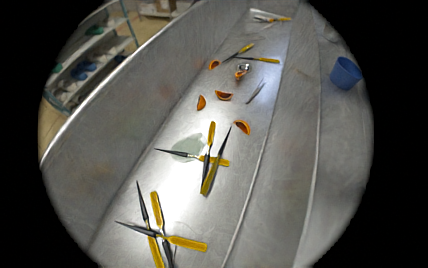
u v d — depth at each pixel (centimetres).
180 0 205.1
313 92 28.7
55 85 113.3
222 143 45.4
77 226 29.4
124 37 148.7
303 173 21.5
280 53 69.8
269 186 31.1
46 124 136.2
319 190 18.0
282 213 22.0
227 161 43.8
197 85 59.8
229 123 50.8
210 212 38.0
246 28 82.3
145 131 44.2
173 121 51.8
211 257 32.9
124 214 37.9
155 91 43.0
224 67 64.7
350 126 22.4
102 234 35.2
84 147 28.1
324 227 15.7
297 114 32.6
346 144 20.9
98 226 35.8
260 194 33.7
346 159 19.7
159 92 44.7
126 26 230.0
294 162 25.5
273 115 51.4
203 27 55.1
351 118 23.2
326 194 17.6
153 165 44.4
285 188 24.6
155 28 217.7
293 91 41.1
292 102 38.6
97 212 34.9
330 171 19.1
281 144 34.6
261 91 57.4
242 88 58.4
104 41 143.7
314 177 18.8
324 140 21.4
